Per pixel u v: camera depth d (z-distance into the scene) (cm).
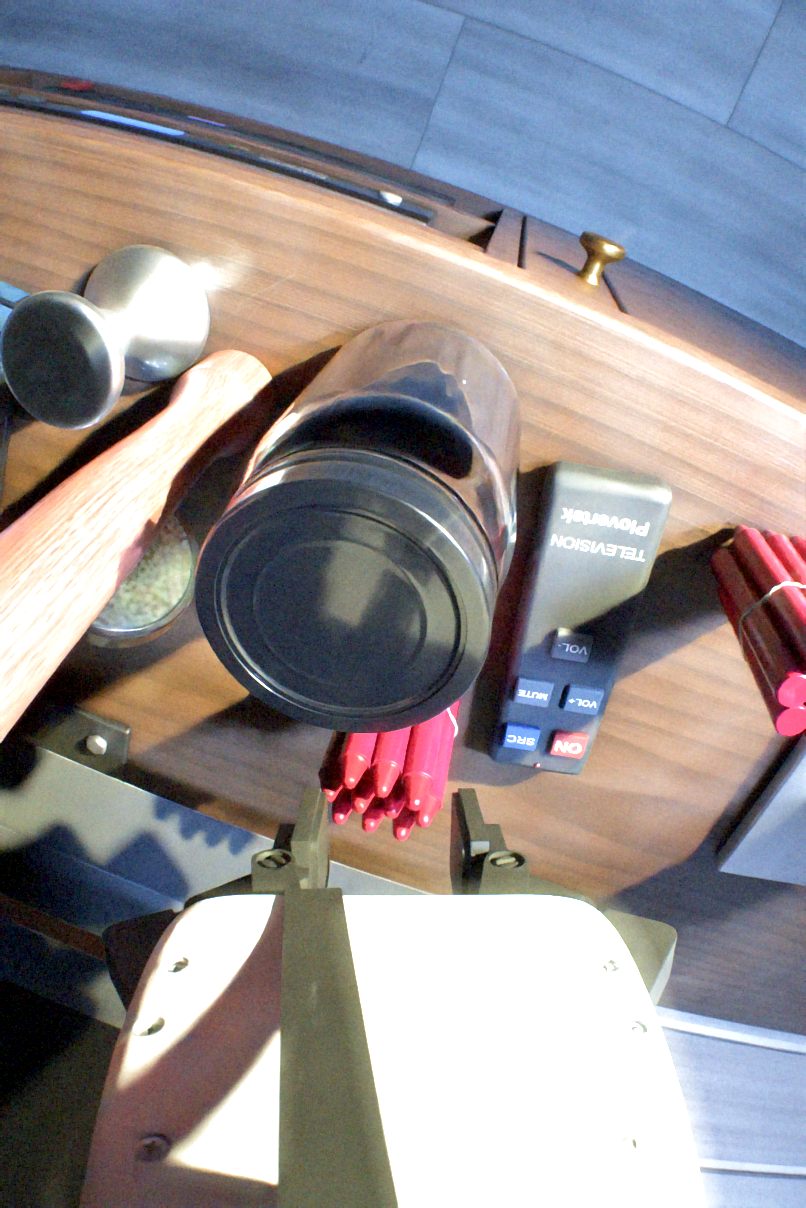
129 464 20.6
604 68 65.1
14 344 22.2
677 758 38.0
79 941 45.9
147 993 12.0
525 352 27.2
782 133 65.3
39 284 28.1
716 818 40.3
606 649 32.3
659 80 64.8
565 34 63.7
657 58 63.5
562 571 30.4
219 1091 9.5
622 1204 7.6
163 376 29.1
